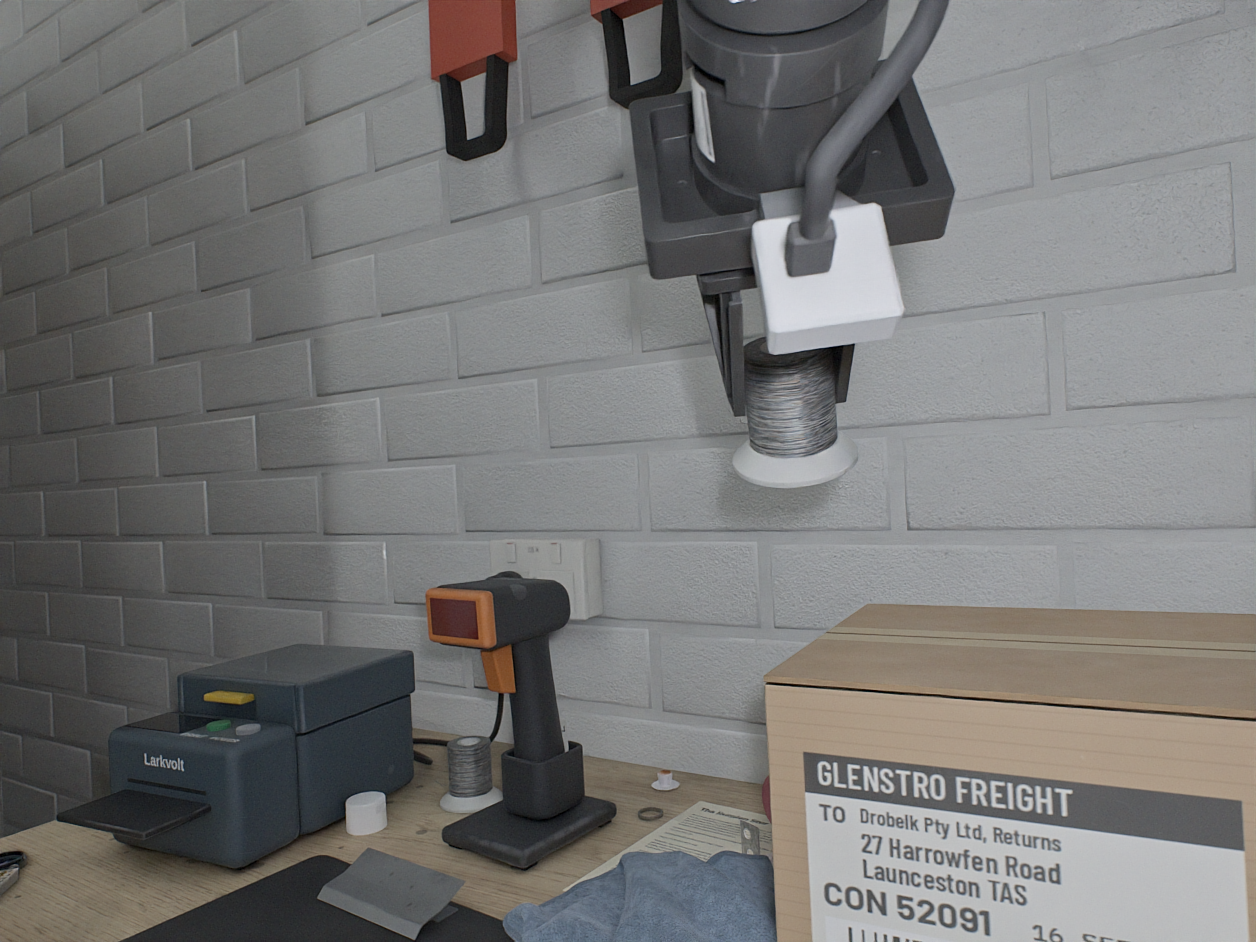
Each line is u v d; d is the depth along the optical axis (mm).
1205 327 579
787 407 341
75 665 1404
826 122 257
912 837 375
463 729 949
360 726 728
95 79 1336
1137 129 598
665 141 318
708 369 779
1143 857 334
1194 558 585
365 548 1027
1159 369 594
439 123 951
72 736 1415
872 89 193
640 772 797
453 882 550
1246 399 570
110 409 1331
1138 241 599
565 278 864
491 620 601
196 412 1209
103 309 1335
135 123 1277
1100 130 610
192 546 1221
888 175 295
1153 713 333
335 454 1053
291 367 1094
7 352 1509
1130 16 599
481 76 917
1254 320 565
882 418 696
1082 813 344
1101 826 341
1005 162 643
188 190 1208
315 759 683
